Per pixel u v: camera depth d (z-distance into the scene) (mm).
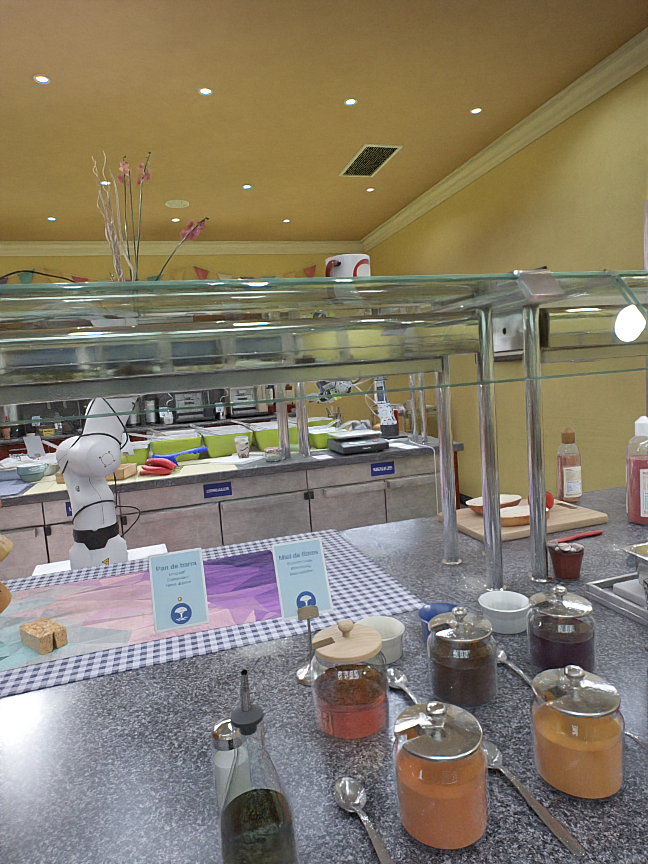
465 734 492
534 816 507
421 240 5338
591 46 2844
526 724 635
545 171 3617
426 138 3827
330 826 512
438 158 4210
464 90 3199
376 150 3966
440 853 475
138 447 2957
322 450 2868
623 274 756
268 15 2413
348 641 647
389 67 2897
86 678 807
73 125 3270
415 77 3016
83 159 3754
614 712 515
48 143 3479
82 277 5856
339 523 2631
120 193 4453
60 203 4583
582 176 3320
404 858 473
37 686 795
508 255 4075
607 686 549
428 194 4995
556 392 3726
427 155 4134
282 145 3766
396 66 2893
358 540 1379
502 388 4311
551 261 3647
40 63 2639
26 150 3555
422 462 2746
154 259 6069
